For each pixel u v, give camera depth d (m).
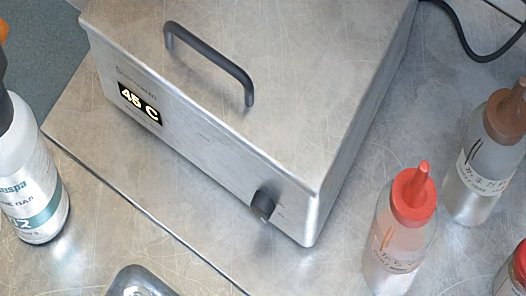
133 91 0.835
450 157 0.891
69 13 1.976
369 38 0.783
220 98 0.757
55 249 0.848
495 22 0.958
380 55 0.775
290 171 0.730
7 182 0.730
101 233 0.855
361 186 0.877
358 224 0.861
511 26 0.956
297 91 0.760
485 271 0.842
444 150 0.894
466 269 0.843
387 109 0.913
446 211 0.867
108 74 0.846
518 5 0.941
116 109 0.911
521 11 0.944
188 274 0.839
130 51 0.775
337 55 0.775
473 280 0.838
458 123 0.907
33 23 1.965
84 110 0.910
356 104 0.755
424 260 0.846
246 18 0.790
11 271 0.839
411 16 0.850
